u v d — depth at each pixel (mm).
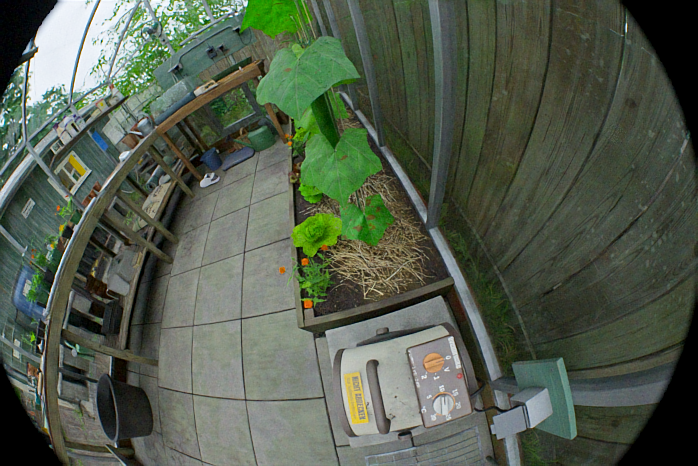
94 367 900
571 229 280
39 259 337
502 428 191
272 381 744
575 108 179
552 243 350
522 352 483
